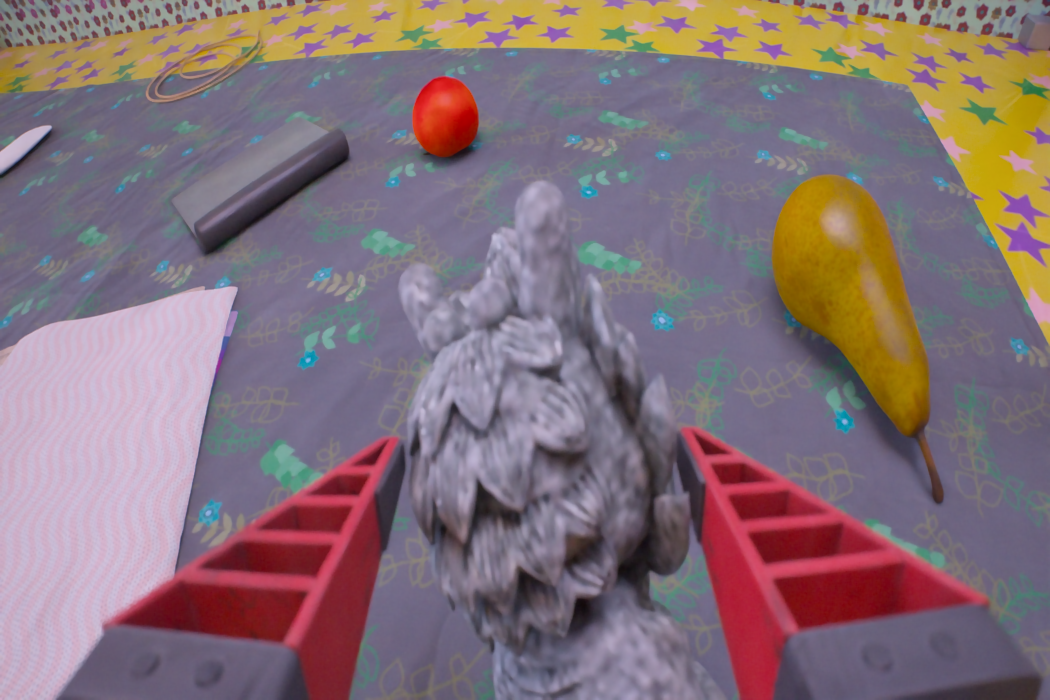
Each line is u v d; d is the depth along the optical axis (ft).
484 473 0.395
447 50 2.098
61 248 1.562
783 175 1.507
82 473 1.011
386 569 0.917
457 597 0.422
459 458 0.406
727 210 1.420
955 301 1.200
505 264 0.497
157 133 1.962
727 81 1.844
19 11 2.877
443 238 1.409
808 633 0.252
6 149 1.990
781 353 1.135
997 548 0.852
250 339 1.248
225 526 0.970
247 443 1.077
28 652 0.798
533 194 0.415
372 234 1.440
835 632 0.250
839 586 0.298
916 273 1.260
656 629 0.444
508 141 1.661
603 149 1.609
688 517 0.407
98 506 0.964
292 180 1.544
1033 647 0.753
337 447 1.063
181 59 2.411
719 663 0.800
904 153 1.573
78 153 1.961
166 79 2.296
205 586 0.299
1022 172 1.519
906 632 0.244
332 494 0.415
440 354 0.471
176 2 2.729
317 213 1.517
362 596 0.361
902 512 0.911
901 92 1.812
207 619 0.306
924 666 0.227
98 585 0.868
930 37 2.132
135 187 1.731
